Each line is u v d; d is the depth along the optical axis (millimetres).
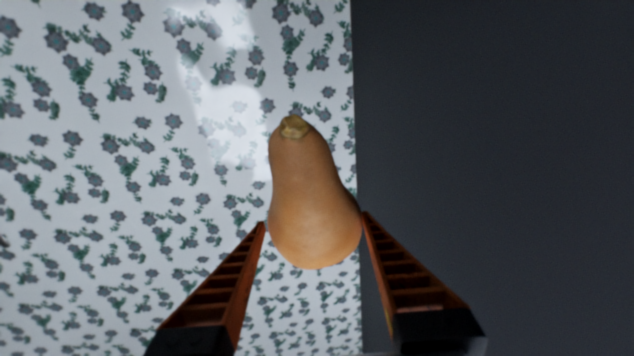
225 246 553
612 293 133
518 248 185
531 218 171
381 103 355
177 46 374
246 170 483
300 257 169
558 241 156
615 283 131
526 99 158
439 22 217
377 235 158
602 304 139
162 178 458
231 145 456
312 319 728
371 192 465
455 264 262
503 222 194
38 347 578
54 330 565
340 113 469
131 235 497
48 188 427
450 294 111
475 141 205
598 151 128
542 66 145
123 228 487
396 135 331
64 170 419
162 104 404
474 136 205
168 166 451
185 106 412
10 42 335
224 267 146
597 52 120
